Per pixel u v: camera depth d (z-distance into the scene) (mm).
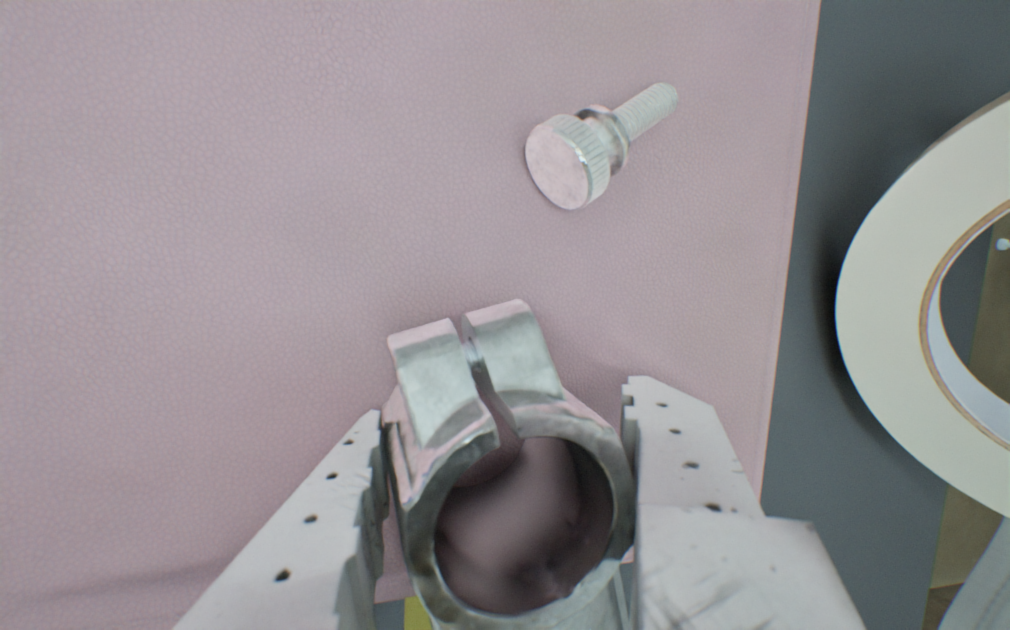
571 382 123
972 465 131
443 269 110
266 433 105
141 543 101
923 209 117
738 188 129
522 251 115
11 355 91
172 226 95
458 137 107
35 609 97
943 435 132
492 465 120
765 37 125
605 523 85
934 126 150
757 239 133
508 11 106
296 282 102
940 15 145
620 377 127
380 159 103
